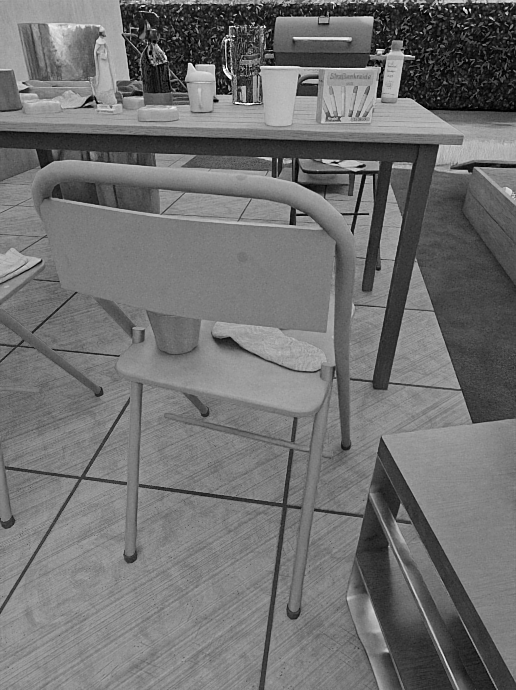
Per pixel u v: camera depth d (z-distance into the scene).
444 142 0.955
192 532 0.978
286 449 1.185
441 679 0.616
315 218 0.429
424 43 7.142
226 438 1.216
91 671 0.760
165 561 0.923
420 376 1.451
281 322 0.511
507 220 2.160
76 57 2.233
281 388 0.682
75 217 0.521
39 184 0.504
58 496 1.055
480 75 7.260
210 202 3.049
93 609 0.843
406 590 0.717
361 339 1.632
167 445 1.193
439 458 0.584
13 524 0.990
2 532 0.976
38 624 0.821
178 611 0.841
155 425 1.256
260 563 0.921
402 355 1.549
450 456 0.587
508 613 0.424
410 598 0.707
